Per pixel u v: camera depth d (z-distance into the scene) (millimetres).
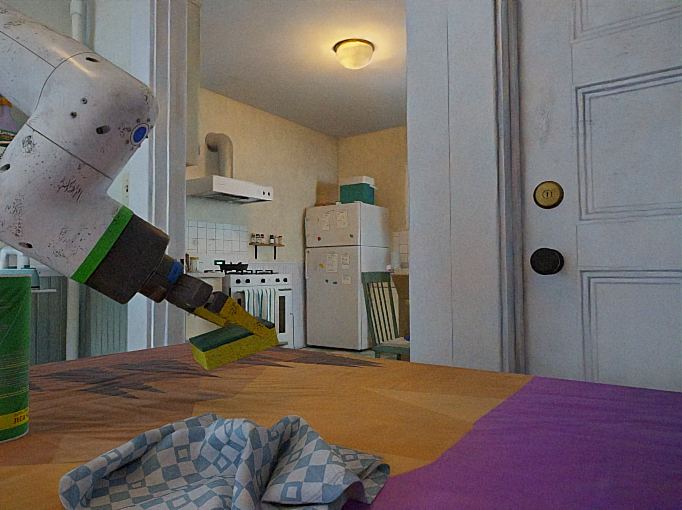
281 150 5652
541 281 1024
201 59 4108
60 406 654
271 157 5510
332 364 936
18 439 525
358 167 6383
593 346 971
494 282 979
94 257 530
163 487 402
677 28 900
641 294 931
